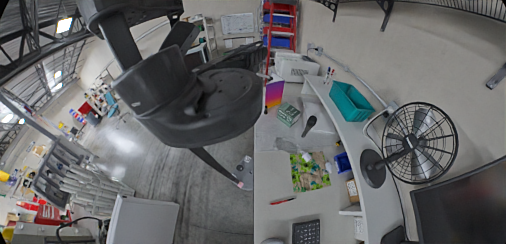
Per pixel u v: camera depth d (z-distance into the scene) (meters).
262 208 0.381
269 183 0.456
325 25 0.642
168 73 0.066
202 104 0.105
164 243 0.412
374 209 0.164
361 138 0.371
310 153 0.542
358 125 0.423
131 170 0.996
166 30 1.783
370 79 0.392
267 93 0.656
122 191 0.584
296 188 0.430
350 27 0.387
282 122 0.686
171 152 1.302
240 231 0.735
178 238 0.570
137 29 1.305
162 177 1.041
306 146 0.571
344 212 0.281
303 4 0.823
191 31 0.156
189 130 0.088
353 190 0.334
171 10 0.095
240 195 1.001
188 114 0.089
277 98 0.739
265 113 0.722
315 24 0.789
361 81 0.453
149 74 0.051
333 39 0.623
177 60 0.072
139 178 0.950
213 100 0.109
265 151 0.563
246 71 0.148
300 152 0.551
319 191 0.406
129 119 1.838
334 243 0.213
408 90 0.161
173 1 0.080
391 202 0.147
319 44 0.861
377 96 0.349
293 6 0.858
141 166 1.083
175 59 0.069
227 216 0.840
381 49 0.243
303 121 0.689
